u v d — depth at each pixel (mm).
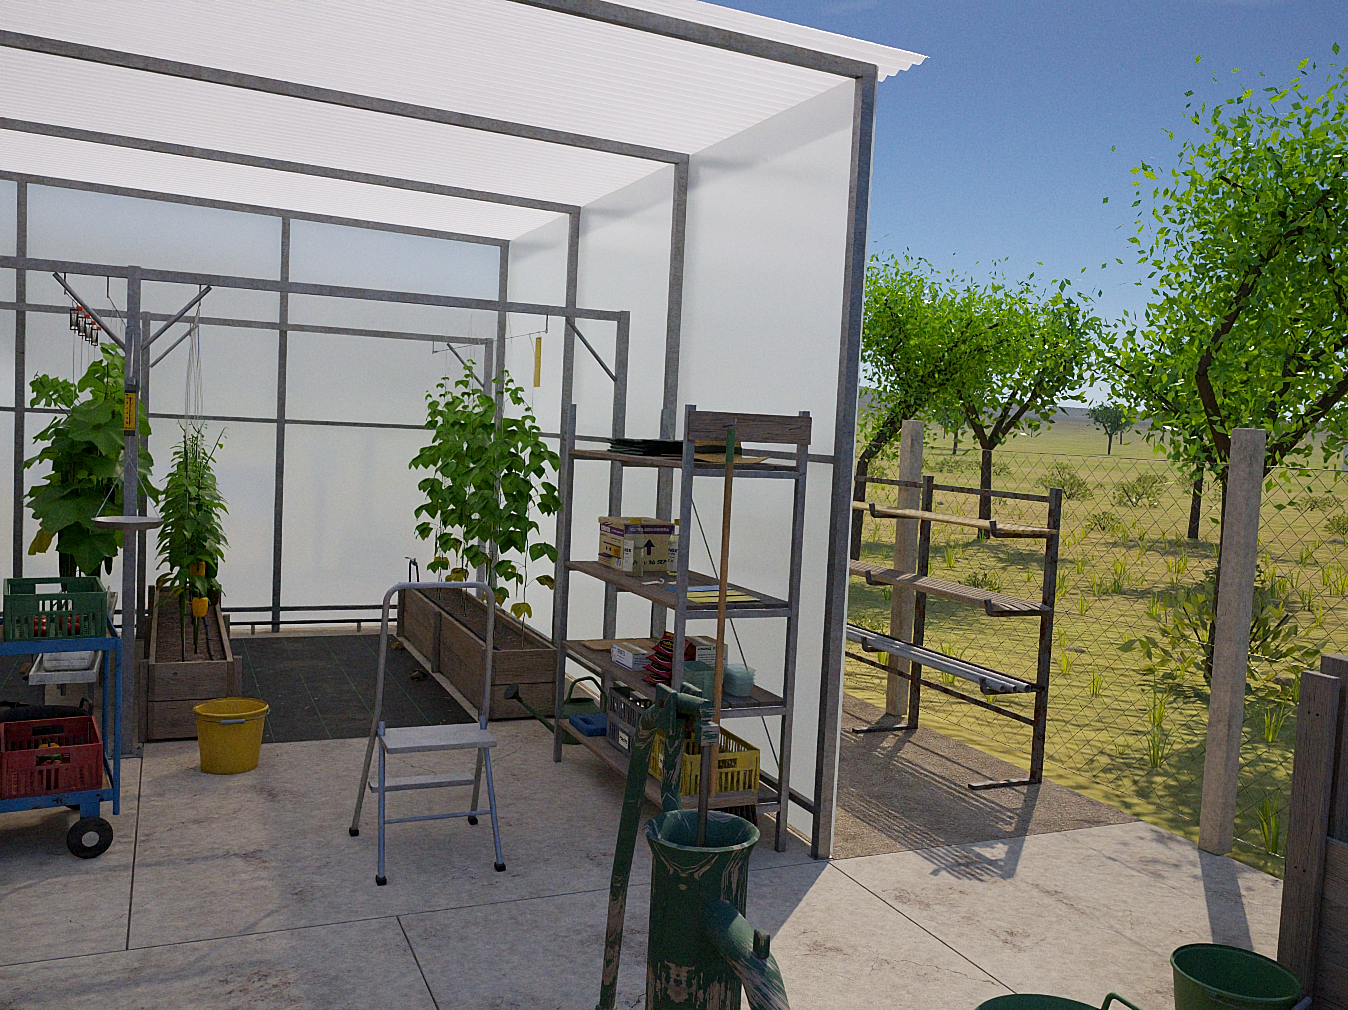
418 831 4239
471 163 6003
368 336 7847
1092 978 3328
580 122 5052
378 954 3262
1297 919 2904
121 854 3890
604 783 4911
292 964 3179
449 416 7013
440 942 3355
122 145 5861
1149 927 3703
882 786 5059
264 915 3476
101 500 5243
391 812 4427
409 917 3511
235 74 4609
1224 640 4373
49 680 4996
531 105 4817
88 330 6173
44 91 5143
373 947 3303
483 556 6320
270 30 4102
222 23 4091
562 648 5148
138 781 4644
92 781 3892
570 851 4115
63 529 5164
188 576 5605
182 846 3986
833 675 4113
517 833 4268
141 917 3423
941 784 5131
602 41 3974
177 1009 2913
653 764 4467
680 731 1433
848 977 3261
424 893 3693
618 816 4507
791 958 3362
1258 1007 2701
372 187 6776
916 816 4680
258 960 3192
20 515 7183
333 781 4763
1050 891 3961
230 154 6068
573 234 6857
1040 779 5219
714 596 4255
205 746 4772
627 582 4512
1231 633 4349
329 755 5119
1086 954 3483
